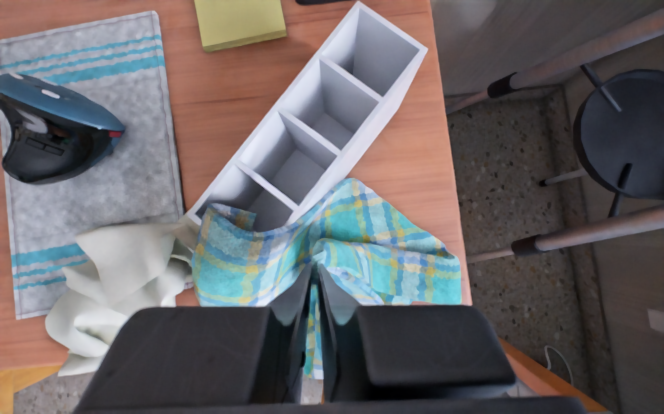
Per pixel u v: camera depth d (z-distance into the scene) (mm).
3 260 261
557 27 642
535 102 1013
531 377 343
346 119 238
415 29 269
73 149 232
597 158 394
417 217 254
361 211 248
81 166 245
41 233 257
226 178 177
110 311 226
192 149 265
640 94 400
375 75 234
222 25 266
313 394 949
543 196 984
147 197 258
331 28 271
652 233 715
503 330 950
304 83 184
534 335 947
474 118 1014
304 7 274
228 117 267
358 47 216
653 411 756
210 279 165
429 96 263
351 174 259
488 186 992
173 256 232
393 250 238
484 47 691
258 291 183
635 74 396
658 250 705
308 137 182
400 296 227
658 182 389
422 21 270
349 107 212
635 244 759
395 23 270
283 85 268
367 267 204
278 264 185
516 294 959
